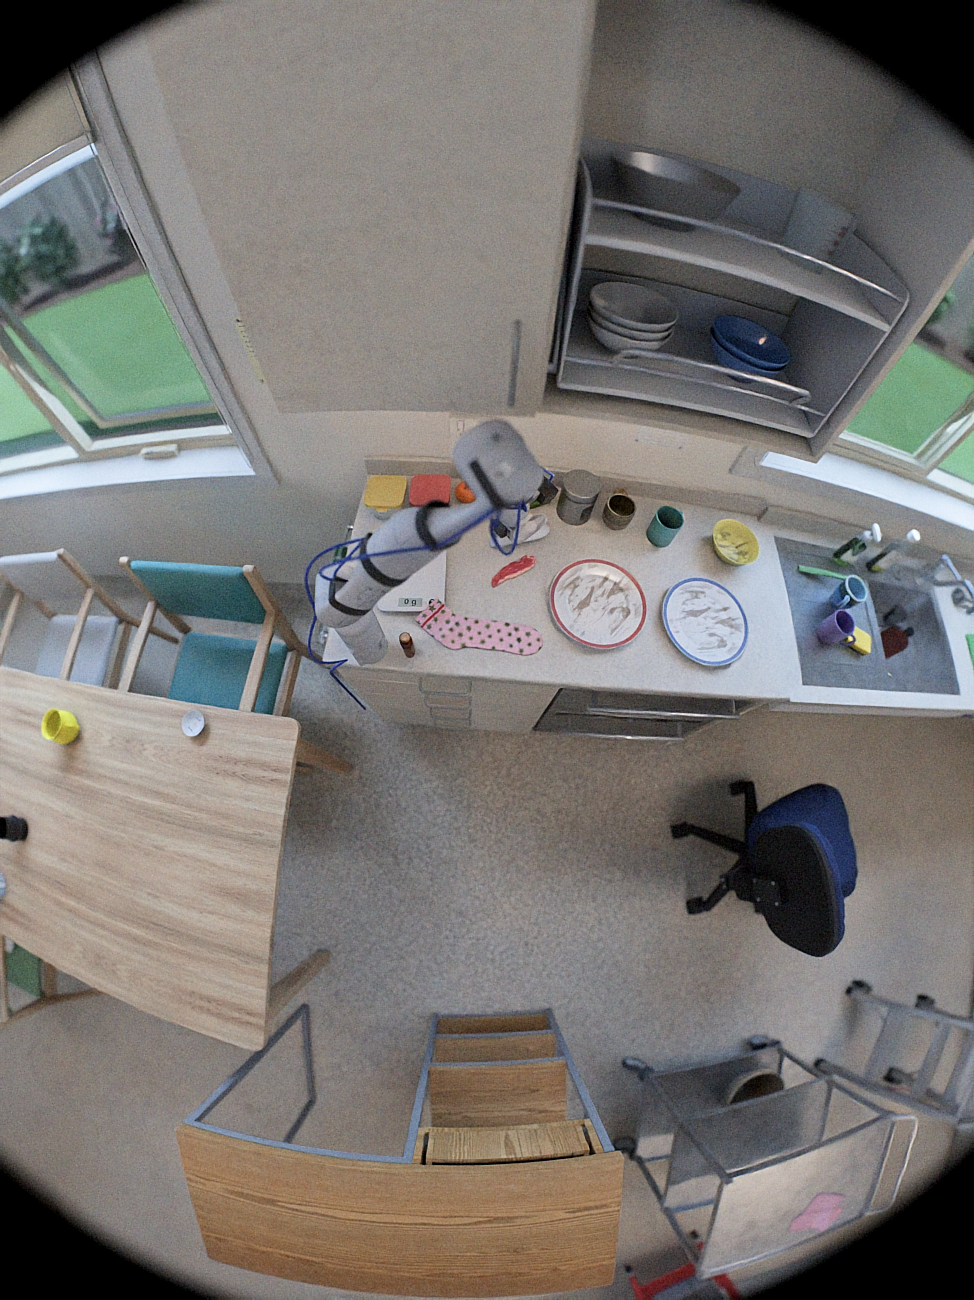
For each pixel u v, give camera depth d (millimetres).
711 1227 535
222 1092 782
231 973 926
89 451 1349
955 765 1817
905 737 1893
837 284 446
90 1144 1022
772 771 1857
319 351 590
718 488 1225
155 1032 1370
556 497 1281
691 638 1120
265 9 146
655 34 261
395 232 417
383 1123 1290
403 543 646
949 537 1150
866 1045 1297
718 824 1779
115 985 873
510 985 1549
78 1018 1332
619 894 1684
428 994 1532
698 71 299
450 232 416
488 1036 1288
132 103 313
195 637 1599
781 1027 1404
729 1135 889
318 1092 1335
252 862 1041
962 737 1876
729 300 663
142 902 977
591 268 675
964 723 1830
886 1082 1158
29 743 1122
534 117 278
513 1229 516
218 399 1021
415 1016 1494
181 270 673
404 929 1633
